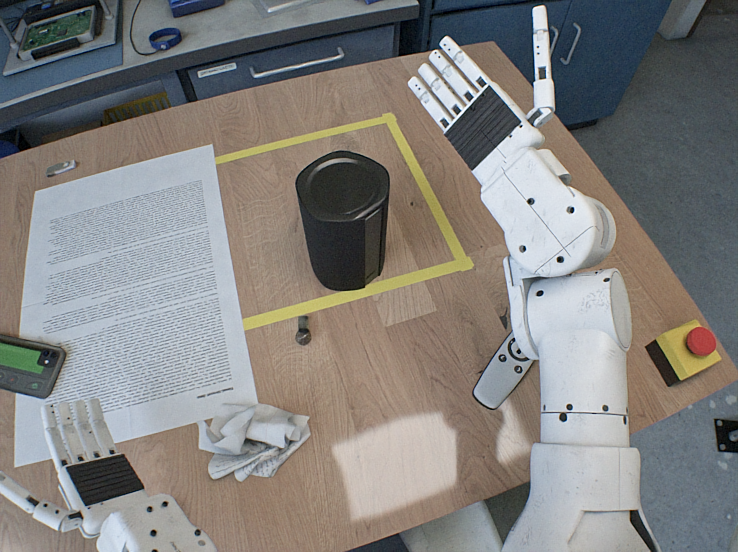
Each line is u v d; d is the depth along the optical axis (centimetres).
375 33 106.1
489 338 64.5
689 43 242.2
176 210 76.5
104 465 47.9
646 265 70.5
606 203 76.9
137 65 88.6
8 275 70.2
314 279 69.5
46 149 85.3
